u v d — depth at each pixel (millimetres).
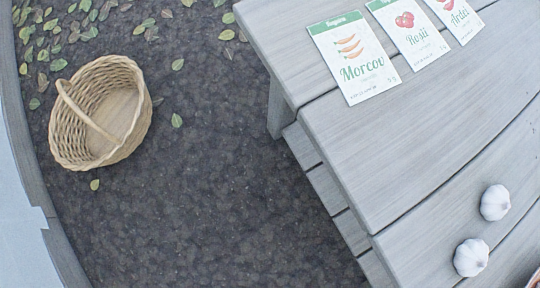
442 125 369
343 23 388
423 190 352
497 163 362
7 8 1152
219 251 1034
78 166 875
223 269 1021
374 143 361
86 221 1029
